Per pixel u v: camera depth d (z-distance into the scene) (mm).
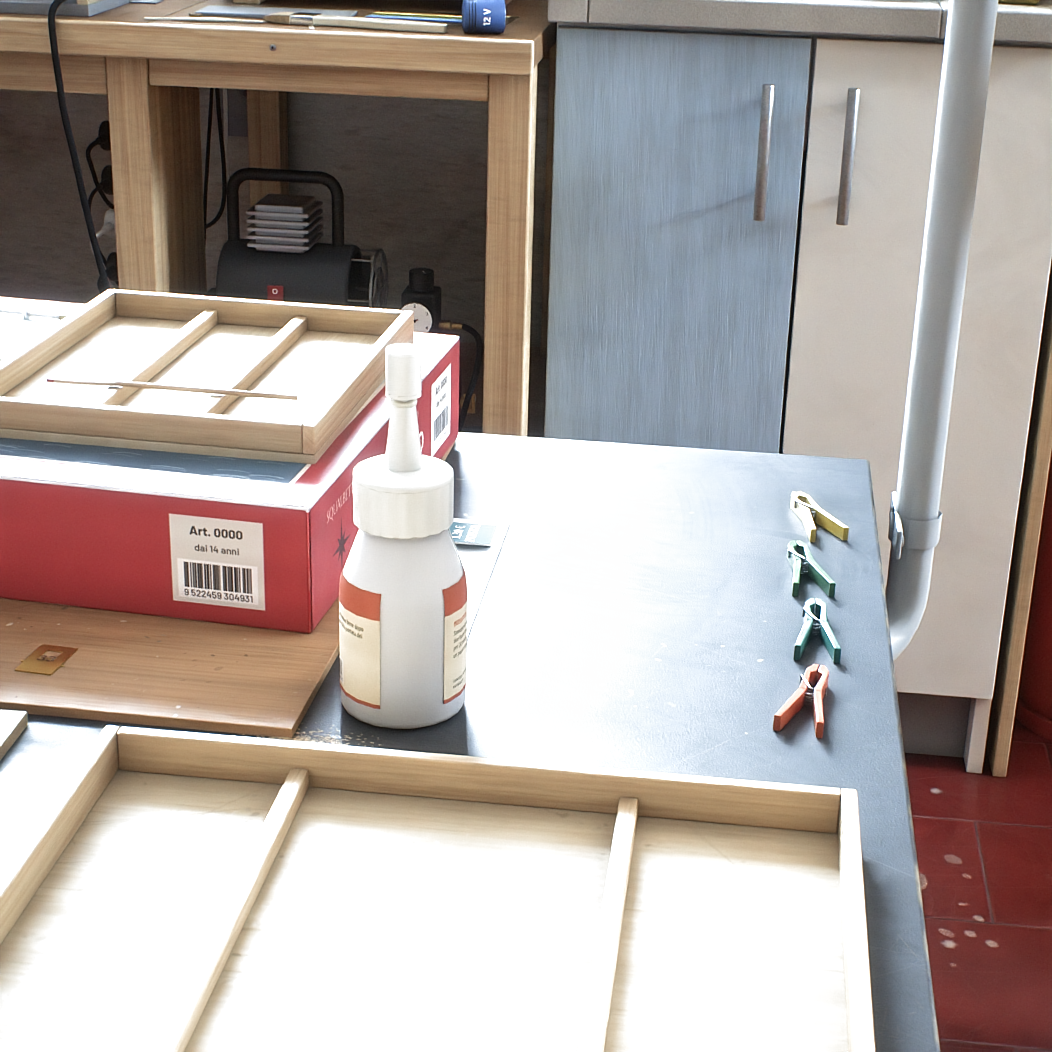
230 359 837
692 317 1997
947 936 1867
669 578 771
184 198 2153
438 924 530
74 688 658
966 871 1979
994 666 2102
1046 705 2249
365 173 2528
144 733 600
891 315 1969
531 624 726
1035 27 1828
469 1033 485
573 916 535
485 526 815
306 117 2509
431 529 623
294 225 2069
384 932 525
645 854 567
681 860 564
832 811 578
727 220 1953
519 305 1959
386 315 873
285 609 701
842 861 550
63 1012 488
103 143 2077
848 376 1999
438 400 865
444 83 1887
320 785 597
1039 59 1855
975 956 1836
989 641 2092
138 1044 477
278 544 692
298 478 711
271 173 2076
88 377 778
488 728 647
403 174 2522
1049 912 1911
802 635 709
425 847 567
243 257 2089
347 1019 489
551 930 528
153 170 1960
